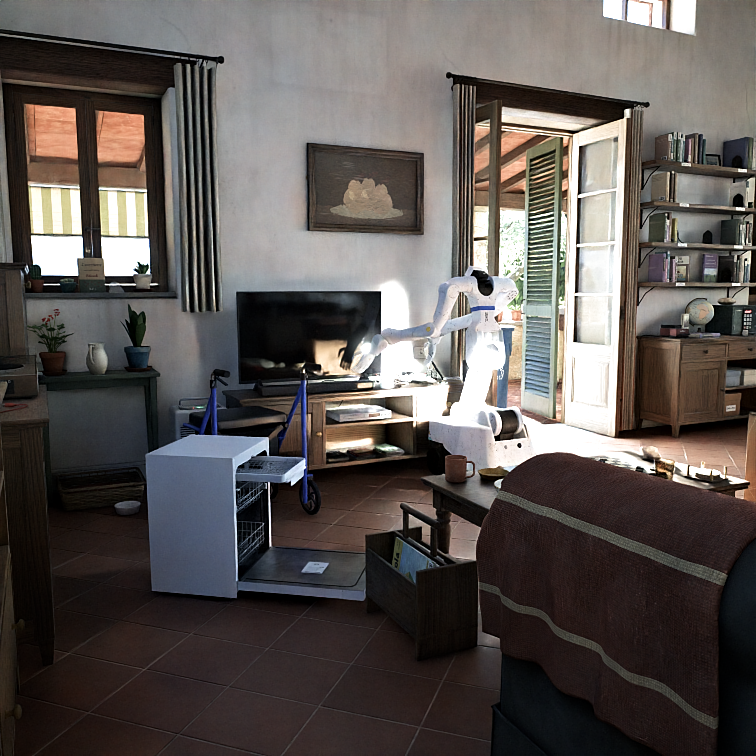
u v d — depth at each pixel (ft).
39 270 13.561
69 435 13.870
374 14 15.548
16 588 7.186
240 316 14.173
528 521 5.007
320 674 7.231
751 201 21.229
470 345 14.452
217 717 6.492
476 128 23.857
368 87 15.681
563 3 17.603
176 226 14.284
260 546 10.123
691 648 3.720
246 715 6.523
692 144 18.974
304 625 8.305
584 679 4.573
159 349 14.414
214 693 6.885
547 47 17.547
